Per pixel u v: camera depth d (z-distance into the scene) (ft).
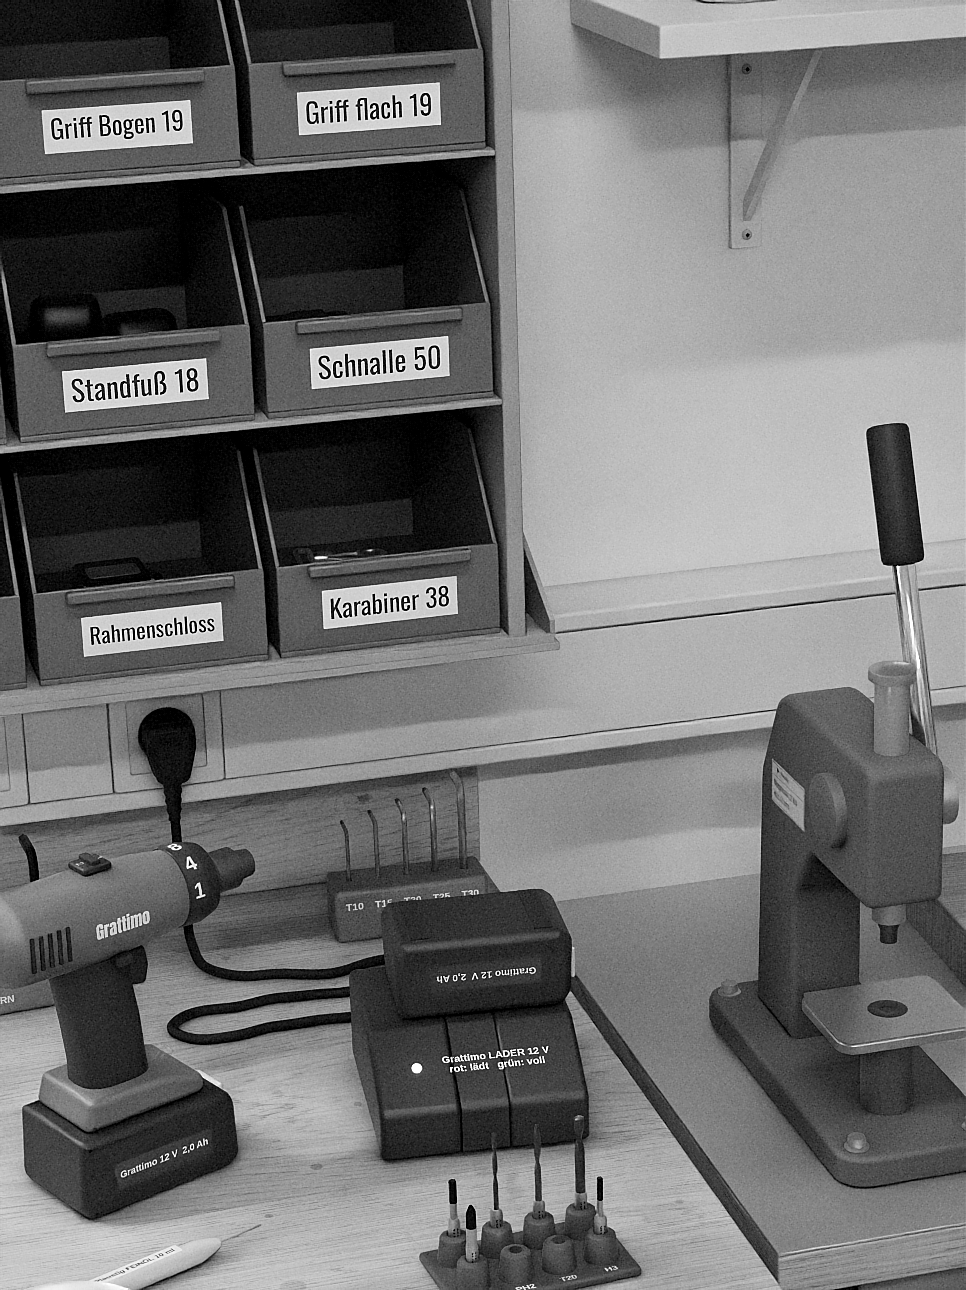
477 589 6.492
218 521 6.788
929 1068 6.594
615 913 7.597
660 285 7.253
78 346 6.074
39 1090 5.997
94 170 6.001
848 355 7.439
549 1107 6.084
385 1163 6.077
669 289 7.262
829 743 6.286
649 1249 5.730
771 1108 6.594
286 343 6.213
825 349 7.418
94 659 6.312
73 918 5.734
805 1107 6.442
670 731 7.368
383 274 6.991
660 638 7.286
